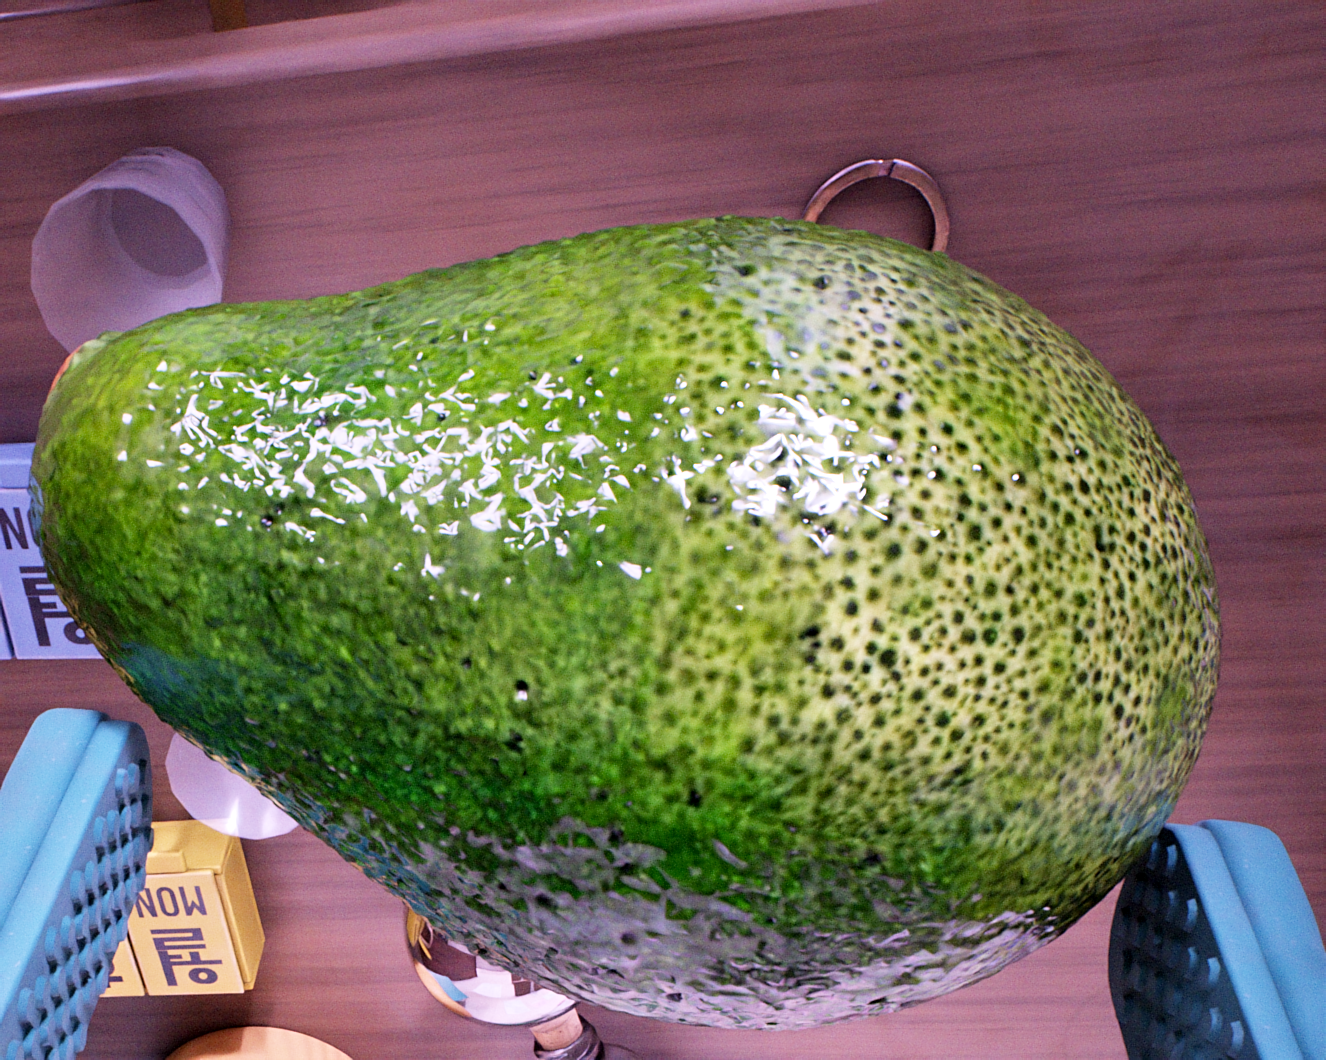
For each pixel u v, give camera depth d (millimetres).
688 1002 156
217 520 147
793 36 344
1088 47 338
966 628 130
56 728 167
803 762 132
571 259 144
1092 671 134
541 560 133
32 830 154
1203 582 143
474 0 367
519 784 141
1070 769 137
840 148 357
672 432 131
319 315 151
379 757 148
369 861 162
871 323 133
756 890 140
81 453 155
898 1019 523
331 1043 566
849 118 353
